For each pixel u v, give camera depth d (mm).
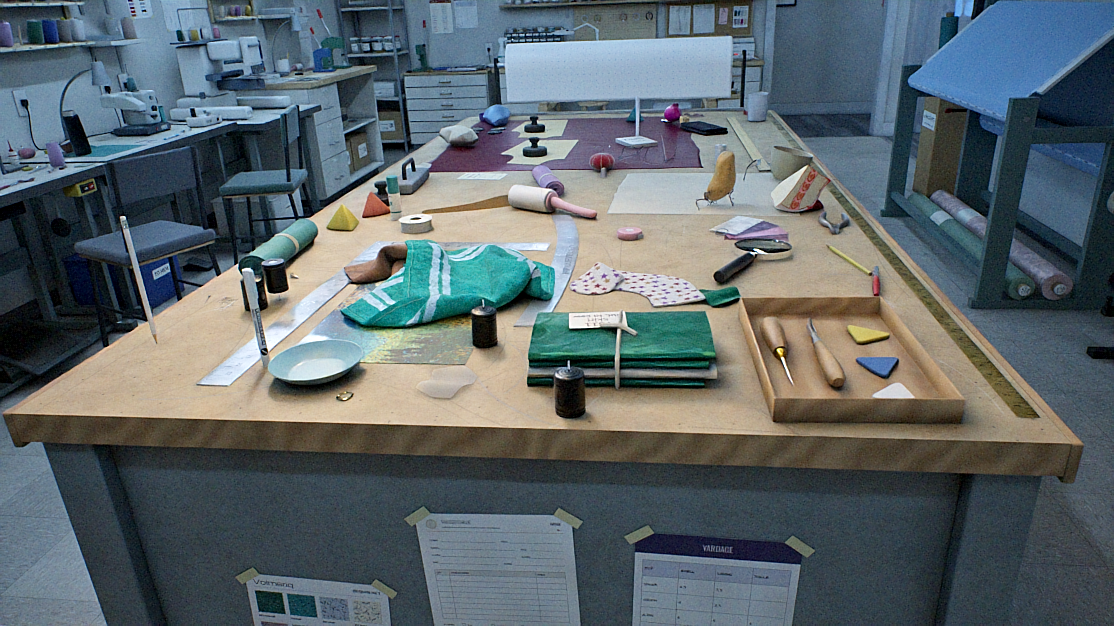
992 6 4168
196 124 4126
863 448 806
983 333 3118
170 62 4633
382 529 977
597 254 1401
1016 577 864
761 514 901
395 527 973
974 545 854
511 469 918
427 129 7258
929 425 818
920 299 1142
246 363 1023
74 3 3731
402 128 7381
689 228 1532
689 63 2967
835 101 8523
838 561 914
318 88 5227
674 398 894
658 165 2098
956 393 824
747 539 916
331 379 951
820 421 831
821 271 1272
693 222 1571
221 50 4537
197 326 1155
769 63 7084
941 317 1078
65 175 3031
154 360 1048
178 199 4482
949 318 1074
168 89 4617
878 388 891
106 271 3395
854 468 817
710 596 955
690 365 904
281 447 895
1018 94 3156
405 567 997
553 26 7086
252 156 4482
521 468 915
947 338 1015
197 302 1250
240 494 982
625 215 1641
